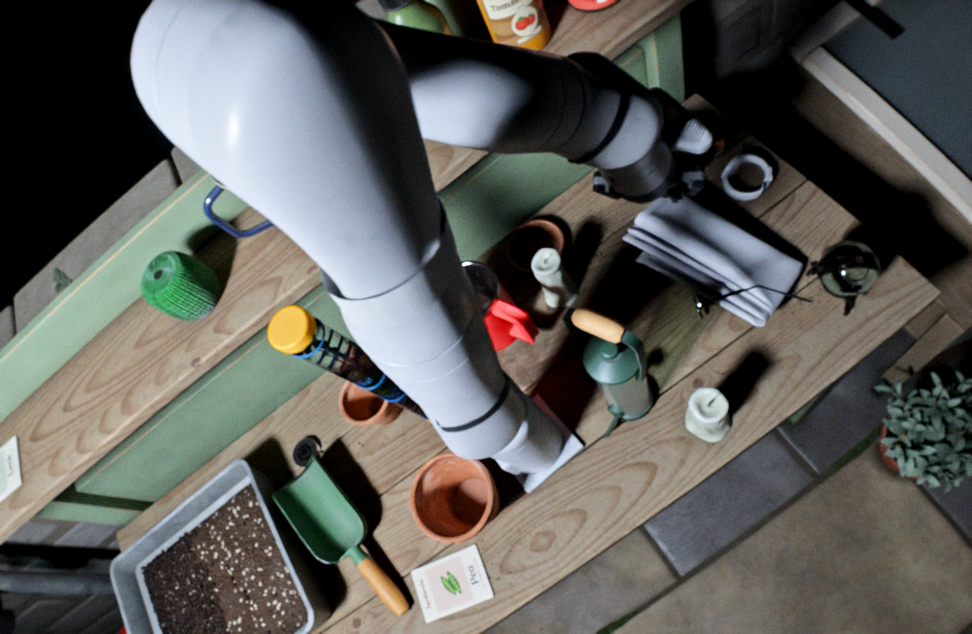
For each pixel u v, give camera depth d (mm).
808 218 843
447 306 356
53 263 1001
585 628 1505
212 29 196
